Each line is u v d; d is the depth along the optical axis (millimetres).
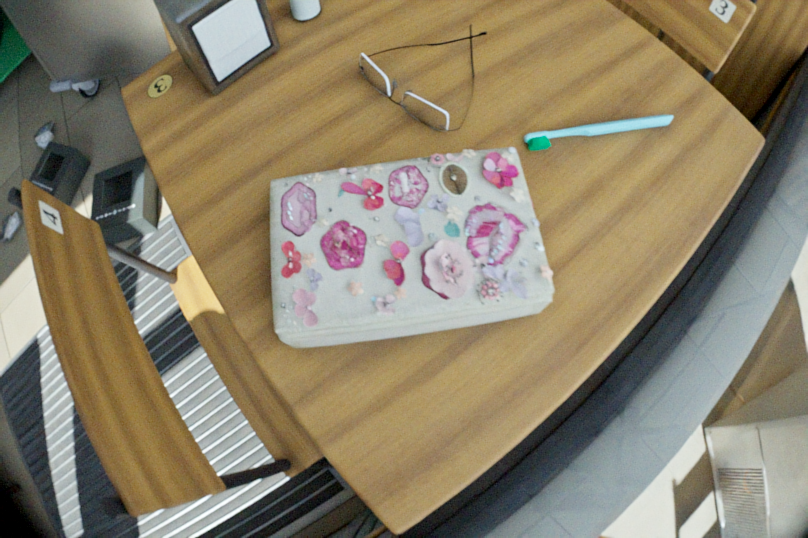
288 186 352
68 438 909
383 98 461
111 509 214
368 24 512
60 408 948
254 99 465
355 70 479
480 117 450
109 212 1122
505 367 347
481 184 350
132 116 464
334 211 340
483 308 315
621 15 529
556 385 339
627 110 457
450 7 525
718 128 450
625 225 398
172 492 278
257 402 592
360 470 311
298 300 310
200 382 1023
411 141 438
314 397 336
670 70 487
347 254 324
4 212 1242
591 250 388
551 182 418
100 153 1339
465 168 357
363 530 643
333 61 486
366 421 329
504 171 355
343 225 333
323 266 322
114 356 345
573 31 510
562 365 346
